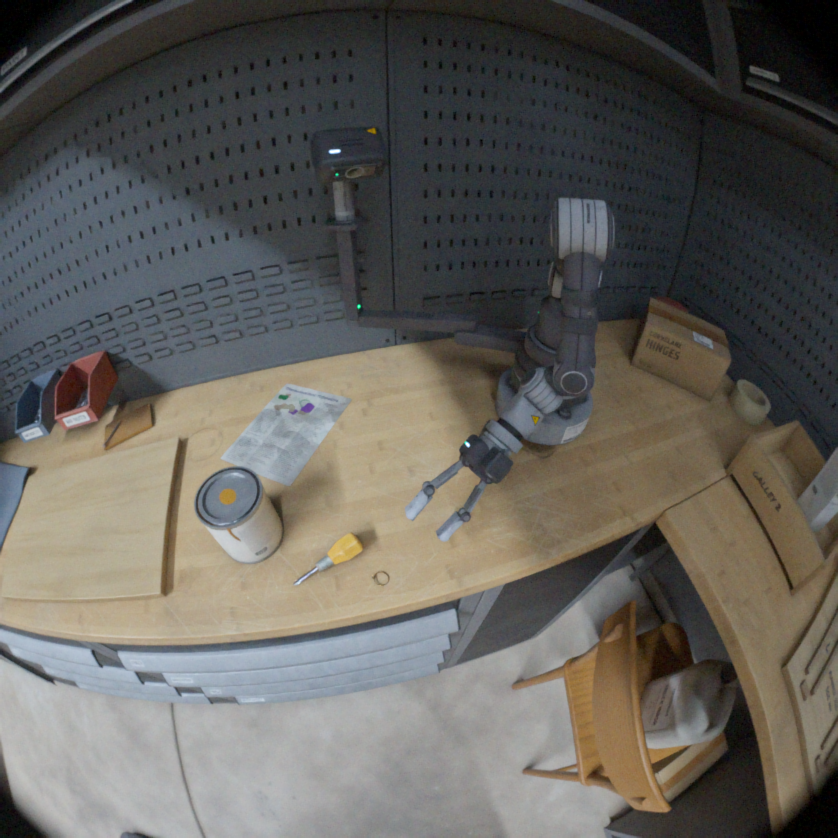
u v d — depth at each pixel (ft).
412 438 1.959
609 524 1.538
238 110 1.284
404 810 2.335
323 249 1.991
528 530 1.546
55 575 1.180
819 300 1.273
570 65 1.372
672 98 1.489
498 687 3.415
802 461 1.507
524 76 1.437
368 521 1.600
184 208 1.557
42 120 0.646
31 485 1.571
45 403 1.645
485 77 1.430
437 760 2.809
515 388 2.004
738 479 1.587
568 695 2.192
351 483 1.751
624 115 1.643
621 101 1.560
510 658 3.662
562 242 0.918
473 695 3.366
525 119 1.653
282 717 3.117
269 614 1.274
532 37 1.222
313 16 0.975
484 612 1.911
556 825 1.954
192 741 2.666
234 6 0.632
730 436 1.910
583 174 1.966
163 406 2.188
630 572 4.309
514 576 1.442
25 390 1.656
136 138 1.152
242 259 1.881
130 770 1.996
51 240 1.270
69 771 1.335
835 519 1.118
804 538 1.026
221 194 1.583
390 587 1.377
